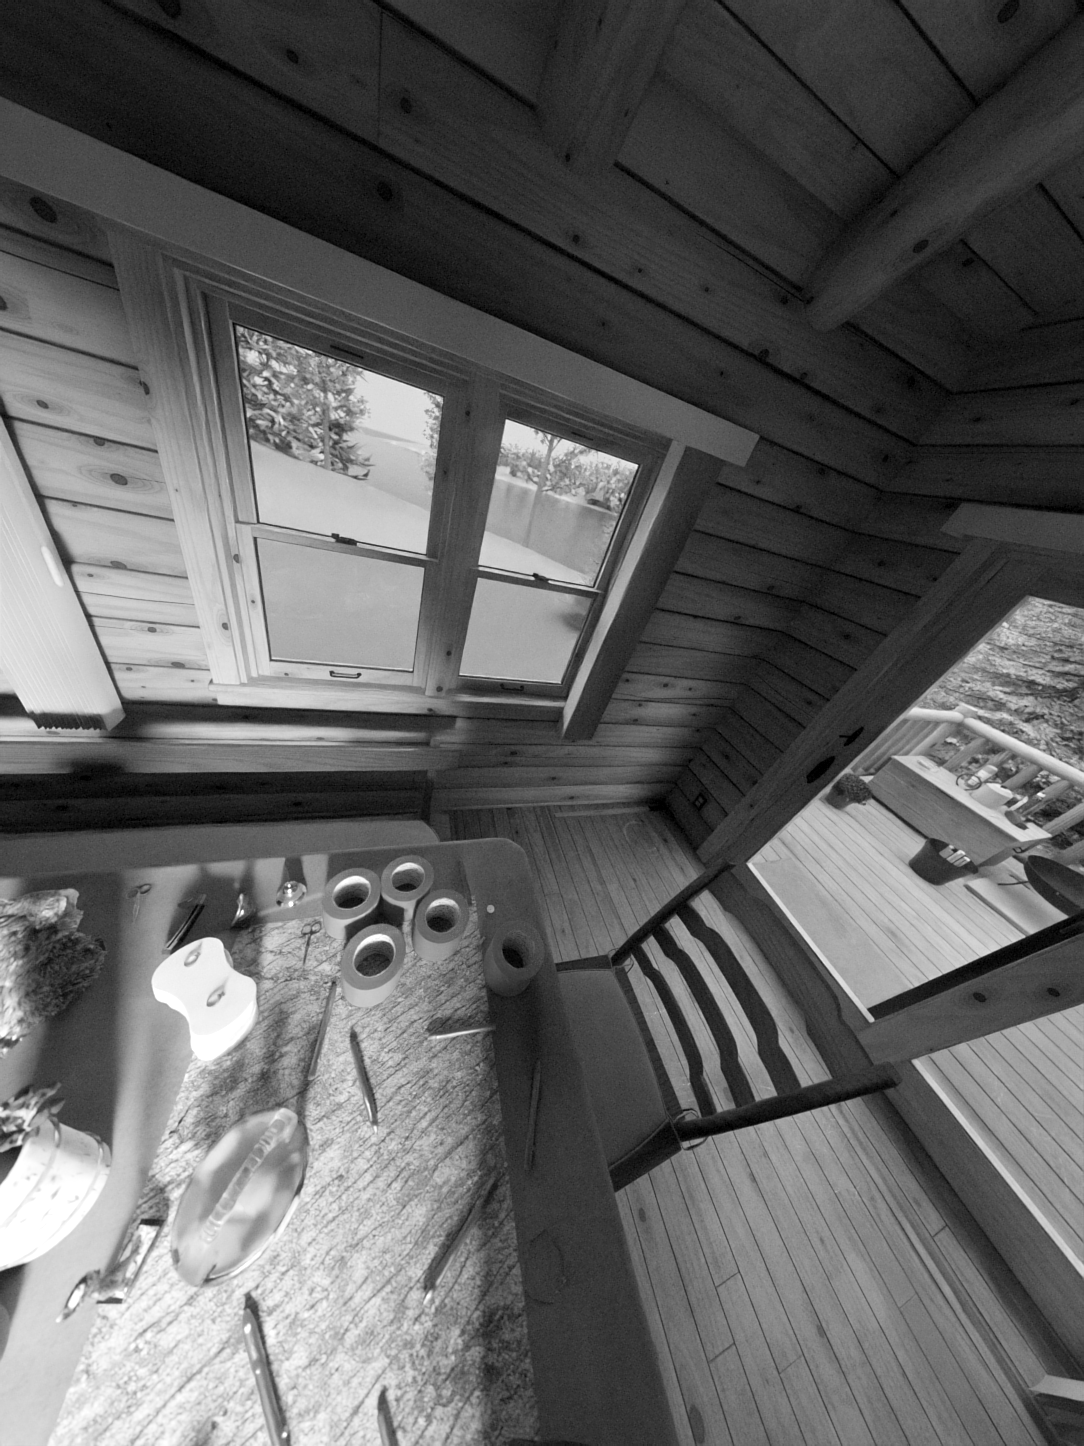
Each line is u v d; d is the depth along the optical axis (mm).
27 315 770
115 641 1165
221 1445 410
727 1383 883
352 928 819
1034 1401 966
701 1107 879
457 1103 671
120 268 748
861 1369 943
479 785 2038
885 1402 913
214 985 663
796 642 1858
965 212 828
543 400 1070
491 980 816
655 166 868
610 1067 945
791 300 1085
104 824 1570
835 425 1332
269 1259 506
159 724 1363
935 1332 1019
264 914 843
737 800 2082
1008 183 773
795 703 1819
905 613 1451
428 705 1593
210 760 1115
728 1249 1049
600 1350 510
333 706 1478
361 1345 473
